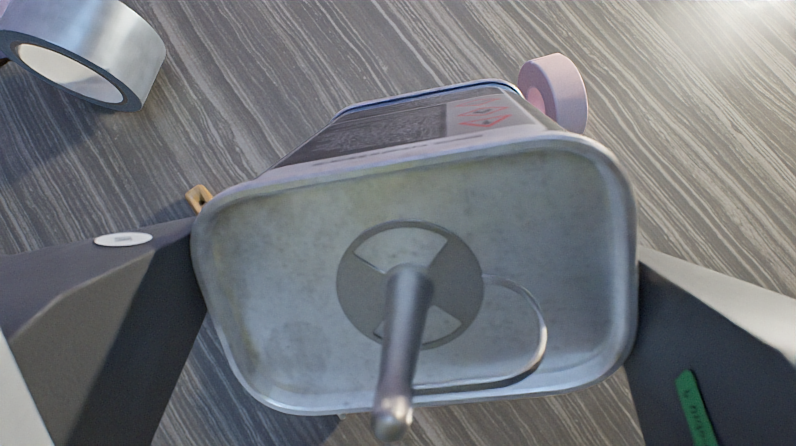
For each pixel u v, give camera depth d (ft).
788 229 1.272
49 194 1.293
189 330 0.280
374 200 0.261
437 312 0.283
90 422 0.195
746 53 1.399
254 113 1.350
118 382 0.213
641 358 0.258
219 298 0.287
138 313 0.226
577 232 0.256
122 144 1.328
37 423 0.166
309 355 0.304
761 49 1.403
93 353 0.194
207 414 1.161
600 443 1.145
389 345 0.214
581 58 1.393
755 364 0.171
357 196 0.262
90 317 0.191
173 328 0.261
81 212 1.281
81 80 1.302
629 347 0.265
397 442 1.147
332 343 0.299
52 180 1.303
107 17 1.086
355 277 0.277
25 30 1.018
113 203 1.287
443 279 0.272
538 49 1.399
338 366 0.305
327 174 0.246
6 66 1.388
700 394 0.203
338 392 0.312
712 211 1.283
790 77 1.381
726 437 0.184
